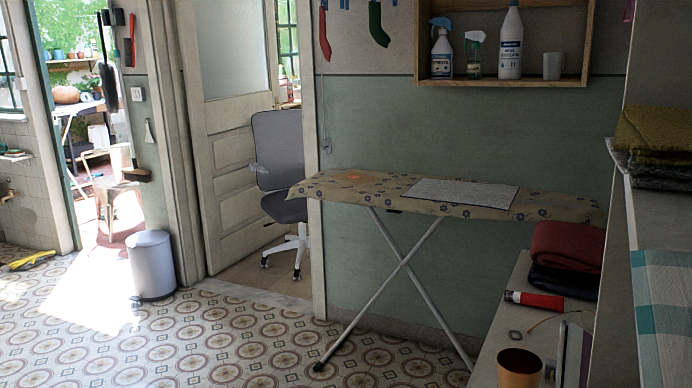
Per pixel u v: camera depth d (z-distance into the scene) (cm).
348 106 235.7
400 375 230.2
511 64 187.1
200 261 325.2
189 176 308.5
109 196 390.6
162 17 278.9
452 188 199.7
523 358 94.0
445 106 215.3
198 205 338.8
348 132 239.5
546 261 133.8
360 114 234.1
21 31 332.2
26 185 370.2
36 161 356.5
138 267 297.4
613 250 50.4
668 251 20.5
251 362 243.4
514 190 194.4
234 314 286.4
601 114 189.7
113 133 681.4
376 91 227.4
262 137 341.5
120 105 642.4
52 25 598.4
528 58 195.6
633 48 44.9
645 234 24.8
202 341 261.8
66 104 592.6
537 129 201.3
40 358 252.5
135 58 287.1
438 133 220.0
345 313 270.2
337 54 230.9
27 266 354.6
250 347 255.2
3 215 395.6
